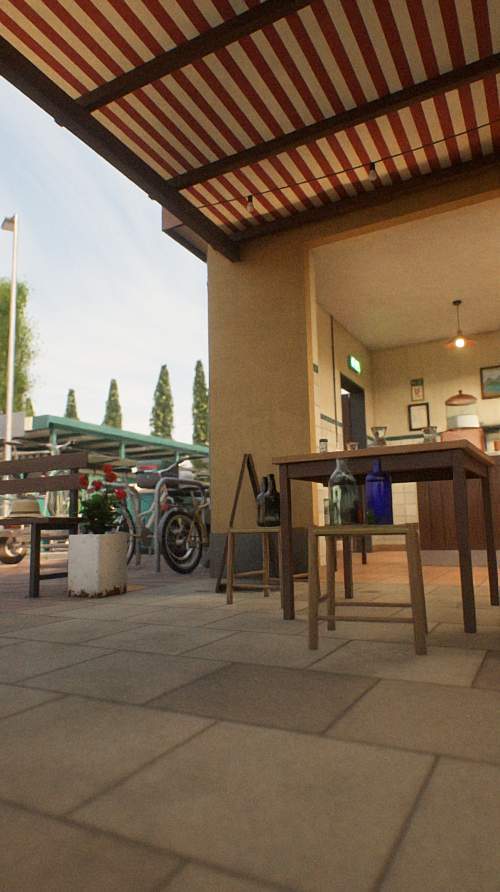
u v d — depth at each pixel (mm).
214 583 3598
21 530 4918
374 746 912
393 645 1659
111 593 3048
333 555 1940
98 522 3147
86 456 3332
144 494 7858
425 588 3063
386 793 753
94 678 1369
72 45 2493
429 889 554
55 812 722
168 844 643
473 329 6793
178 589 3297
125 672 1419
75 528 3366
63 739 974
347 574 2736
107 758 889
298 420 3798
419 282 5425
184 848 635
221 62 2608
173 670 1428
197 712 1100
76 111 2702
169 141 3128
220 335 4178
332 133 2972
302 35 2476
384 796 745
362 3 2313
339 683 1277
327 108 2921
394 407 7341
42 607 2658
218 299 4222
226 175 3435
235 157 3211
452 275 5288
